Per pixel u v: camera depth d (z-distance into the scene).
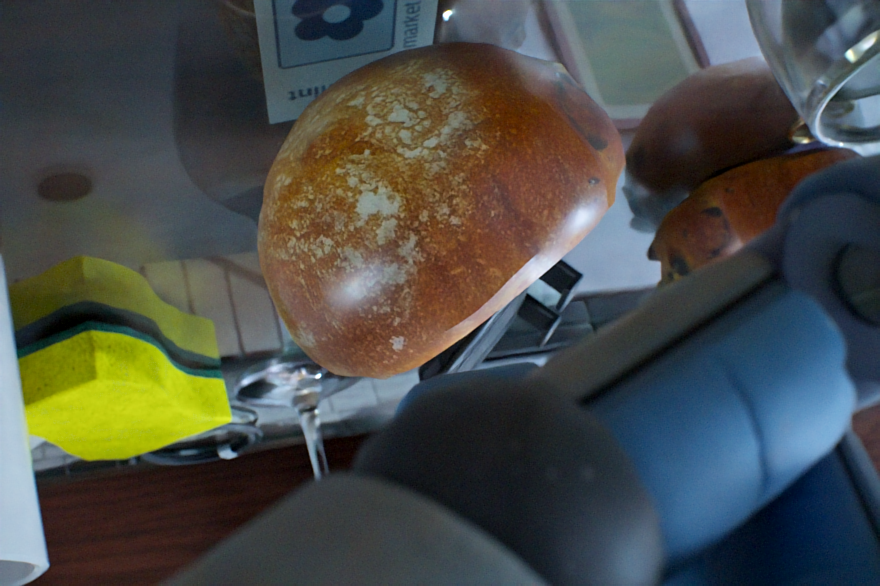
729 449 0.056
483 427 0.052
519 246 0.226
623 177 0.417
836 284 0.063
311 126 0.243
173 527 1.199
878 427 1.552
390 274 0.220
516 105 0.229
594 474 0.051
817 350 0.060
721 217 0.397
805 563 0.060
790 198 0.077
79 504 1.179
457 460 0.051
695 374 0.057
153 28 0.253
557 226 0.229
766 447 0.058
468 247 0.222
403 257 0.219
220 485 1.236
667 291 0.064
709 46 0.334
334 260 0.225
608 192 0.239
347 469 1.290
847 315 0.063
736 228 0.394
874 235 0.066
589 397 0.055
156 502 1.206
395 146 0.226
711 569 0.071
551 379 0.056
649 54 0.329
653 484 0.053
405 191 0.219
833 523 0.063
